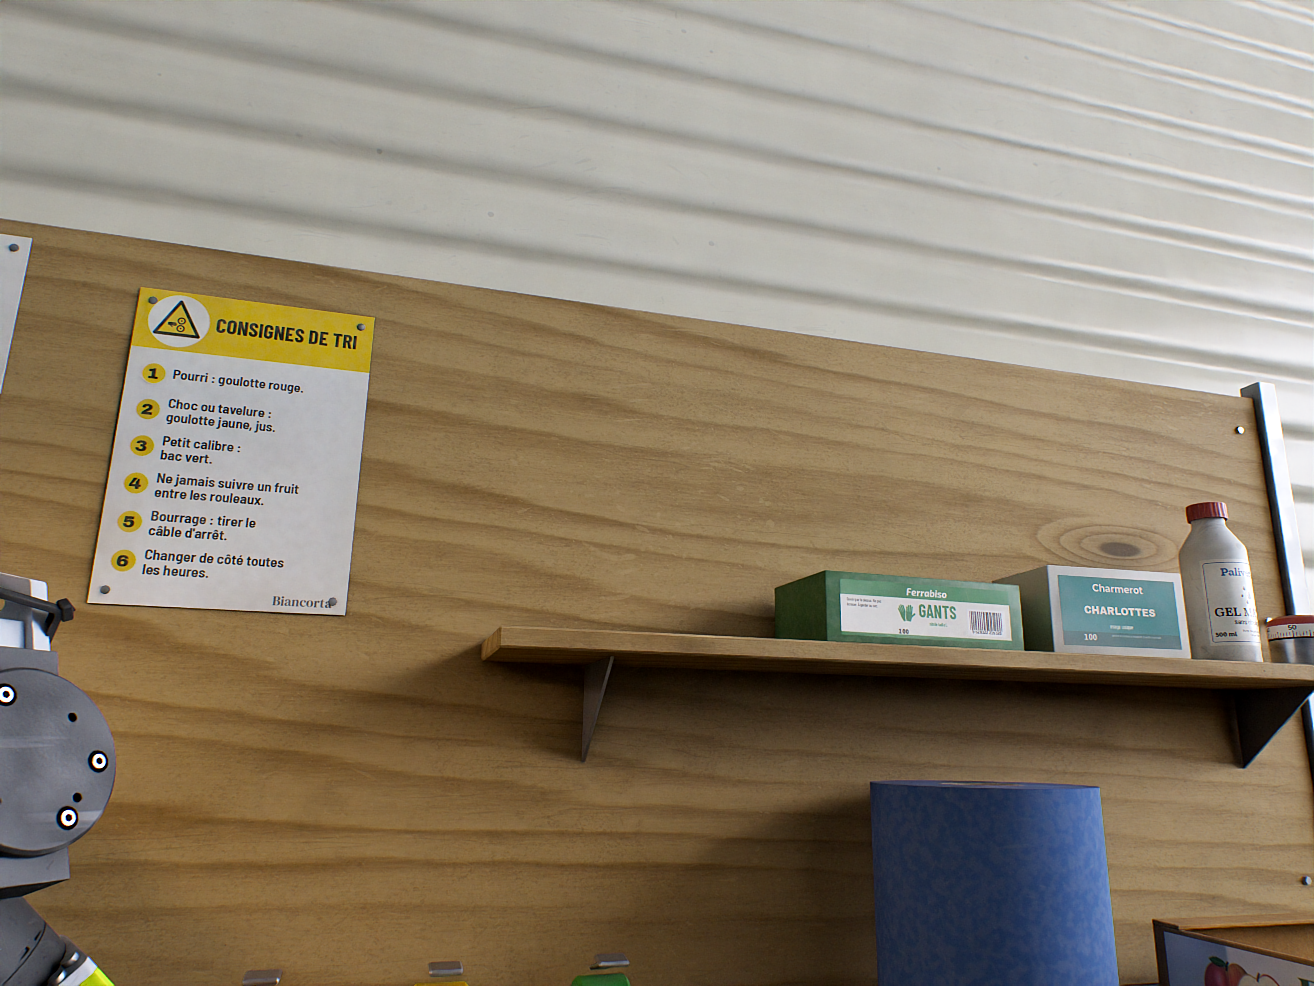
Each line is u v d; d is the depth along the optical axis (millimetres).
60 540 812
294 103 1056
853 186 1259
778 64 1266
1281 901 1075
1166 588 978
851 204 1244
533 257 1101
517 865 853
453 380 946
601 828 882
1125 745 1066
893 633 872
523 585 916
